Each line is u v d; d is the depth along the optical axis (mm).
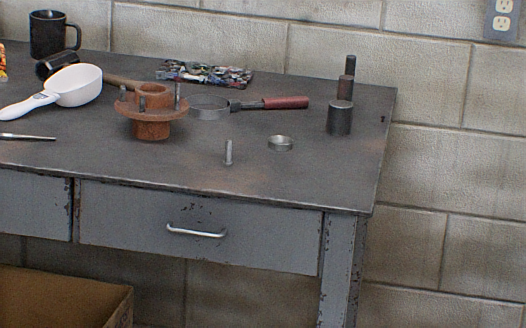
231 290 3096
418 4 2765
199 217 2279
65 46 2834
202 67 2802
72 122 2477
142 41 2900
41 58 2805
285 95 2721
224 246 2293
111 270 3130
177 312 3143
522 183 2875
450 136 2862
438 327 3042
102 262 3126
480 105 2825
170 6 2862
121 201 2293
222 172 2302
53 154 2320
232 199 2255
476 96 2819
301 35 2834
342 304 2306
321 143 2473
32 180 2306
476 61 2790
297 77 2840
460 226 2937
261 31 2846
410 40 2798
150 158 2338
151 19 2878
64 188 2301
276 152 2412
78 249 3124
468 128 2849
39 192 2313
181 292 3122
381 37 2806
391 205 2950
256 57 2869
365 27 2804
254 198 2214
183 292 3124
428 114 2852
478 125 2842
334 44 2829
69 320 2983
